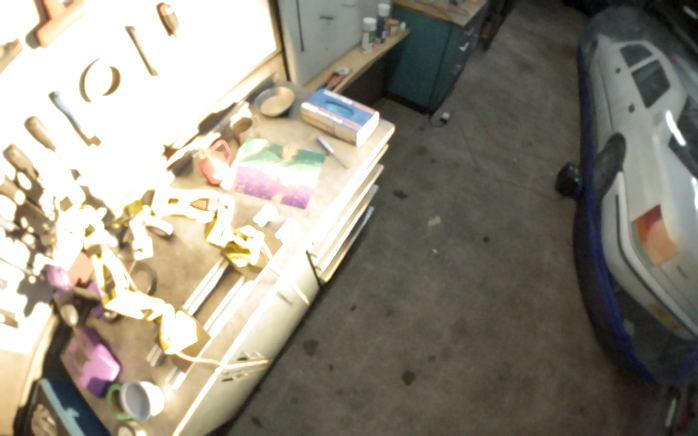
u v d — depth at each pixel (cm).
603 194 162.9
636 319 147.5
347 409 133.9
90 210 42.1
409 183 192.3
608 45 199.7
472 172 198.1
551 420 124.3
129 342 63.0
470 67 257.7
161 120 66.7
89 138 45.5
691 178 93.2
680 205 85.3
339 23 113.1
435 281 164.5
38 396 43.1
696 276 76.4
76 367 50.5
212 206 51.4
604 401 124.0
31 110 29.1
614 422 114.7
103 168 55.9
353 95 180.9
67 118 39.3
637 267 110.7
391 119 217.4
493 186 193.7
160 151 75.8
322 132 93.9
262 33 80.5
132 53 46.4
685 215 82.6
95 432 50.8
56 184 34.0
